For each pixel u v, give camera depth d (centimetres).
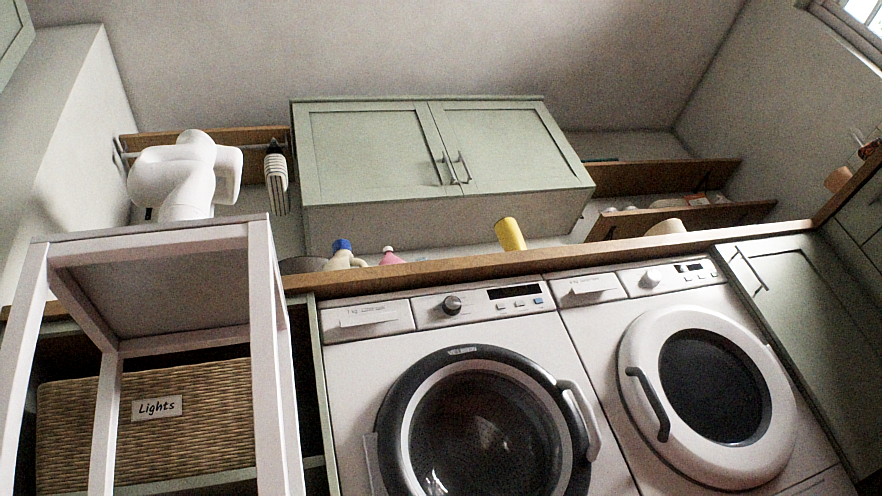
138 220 185.4
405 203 176.0
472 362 104.0
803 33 204.0
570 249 128.8
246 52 190.9
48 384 88.2
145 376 93.6
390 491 84.7
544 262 126.2
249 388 97.0
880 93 174.4
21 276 60.8
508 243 151.6
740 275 136.7
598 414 105.1
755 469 97.1
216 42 183.9
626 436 102.8
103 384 82.1
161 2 165.3
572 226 217.2
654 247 135.7
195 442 89.1
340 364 102.4
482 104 222.2
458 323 113.5
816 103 204.0
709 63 260.2
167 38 176.5
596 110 268.5
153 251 68.8
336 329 106.8
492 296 119.8
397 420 92.4
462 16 203.7
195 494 84.2
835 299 139.2
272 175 162.9
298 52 197.3
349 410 96.5
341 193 170.6
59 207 125.5
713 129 265.5
